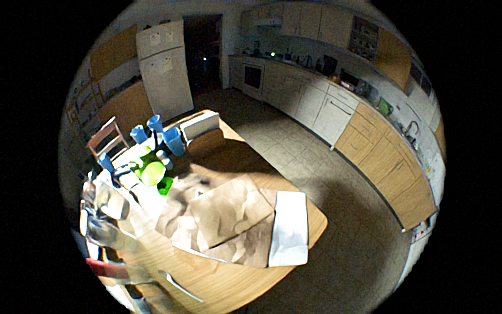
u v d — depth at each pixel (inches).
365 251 24.83
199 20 76.87
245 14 52.02
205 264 8.30
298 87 58.22
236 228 11.09
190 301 4.73
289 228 11.36
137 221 9.31
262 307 16.71
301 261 8.82
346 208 39.97
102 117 28.76
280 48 68.81
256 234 10.86
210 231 10.58
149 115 57.79
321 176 50.55
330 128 55.57
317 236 10.62
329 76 44.38
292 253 9.53
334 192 45.25
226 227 11.07
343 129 49.36
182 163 15.82
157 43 28.93
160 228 9.70
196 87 114.76
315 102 55.26
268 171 16.06
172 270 6.91
